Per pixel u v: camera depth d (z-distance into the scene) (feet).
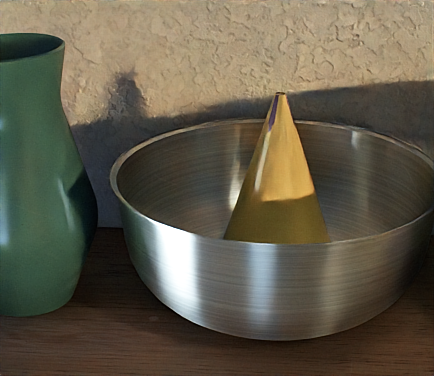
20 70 2.063
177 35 2.604
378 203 2.543
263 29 2.579
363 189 2.580
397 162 2.463
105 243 2.741
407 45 2.565
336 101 2.649
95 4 2.583
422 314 2.330
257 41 2.594
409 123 2.658
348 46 2.580
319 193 2.659
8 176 2.133
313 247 1.884
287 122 2.175
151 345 2.207
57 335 2.246
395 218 2.480
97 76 2.670
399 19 2.536
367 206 2.572
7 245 2.156
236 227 2.257
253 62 2.620
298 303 1.953
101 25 2.607
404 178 2.441
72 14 2.599
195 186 2.622
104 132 2.739
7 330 2.264
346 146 2.588
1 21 2.621
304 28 2.569
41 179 2.163
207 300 2.003
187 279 2.003
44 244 2.183
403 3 2.516
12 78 2.065
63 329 2.273
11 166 2.131
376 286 2.002
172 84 2.664
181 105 2.688
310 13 2.550
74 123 2.734
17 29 2.628
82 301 2.409
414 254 2.064
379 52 2.580
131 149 2.412
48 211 2.178
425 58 2.576
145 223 2.028
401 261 2.022
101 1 2.578
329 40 2.577
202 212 2.631
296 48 2.594
